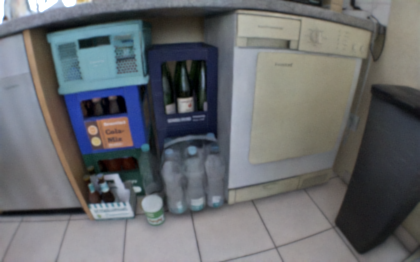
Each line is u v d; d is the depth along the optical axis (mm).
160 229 830
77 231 764
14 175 619
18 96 505
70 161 693
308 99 758
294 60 666
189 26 1071
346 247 733
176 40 1091
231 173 877
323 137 879
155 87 798
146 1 487
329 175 1062
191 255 731
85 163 822
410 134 460
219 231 836
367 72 781
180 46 1056
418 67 601
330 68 715
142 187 961
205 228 848
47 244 674
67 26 677
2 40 409
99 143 796
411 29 589
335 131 883
